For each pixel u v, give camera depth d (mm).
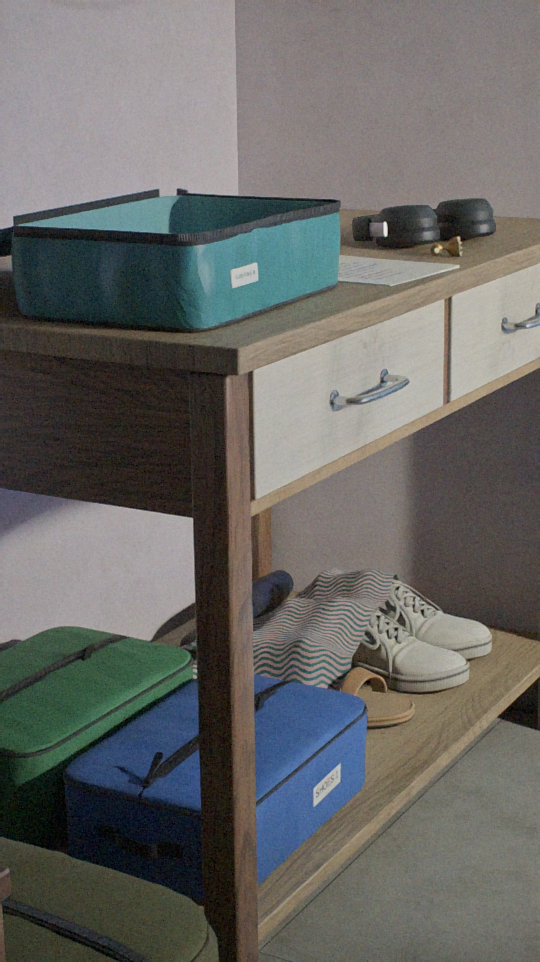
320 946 1852
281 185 2445
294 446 1559
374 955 1833
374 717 2074
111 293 1512
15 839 1784
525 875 1997
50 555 2182
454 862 2030
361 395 1670
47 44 2048
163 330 1499
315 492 2544
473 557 2437
